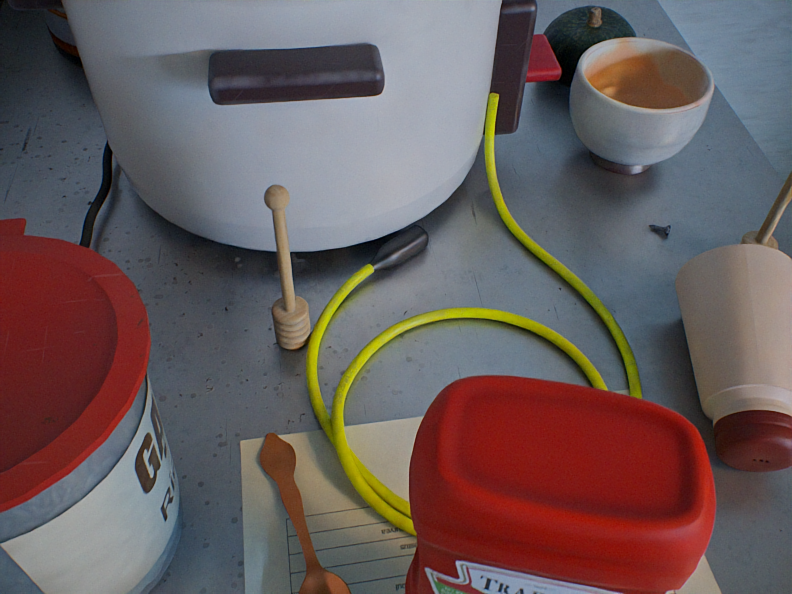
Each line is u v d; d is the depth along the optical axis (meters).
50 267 0.298
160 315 0.456
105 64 0.409
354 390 0.423
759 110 0.959
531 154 0.562
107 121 0.457
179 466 0.391
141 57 0.384
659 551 0.200
